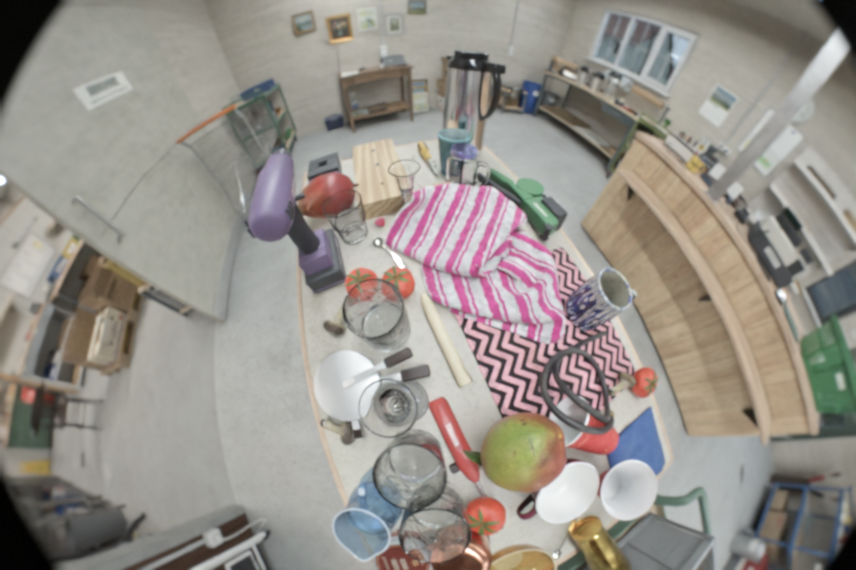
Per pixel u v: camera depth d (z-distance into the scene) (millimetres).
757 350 360
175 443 626
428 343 332
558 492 214
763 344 329
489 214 411
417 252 384
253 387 936
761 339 342
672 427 819
